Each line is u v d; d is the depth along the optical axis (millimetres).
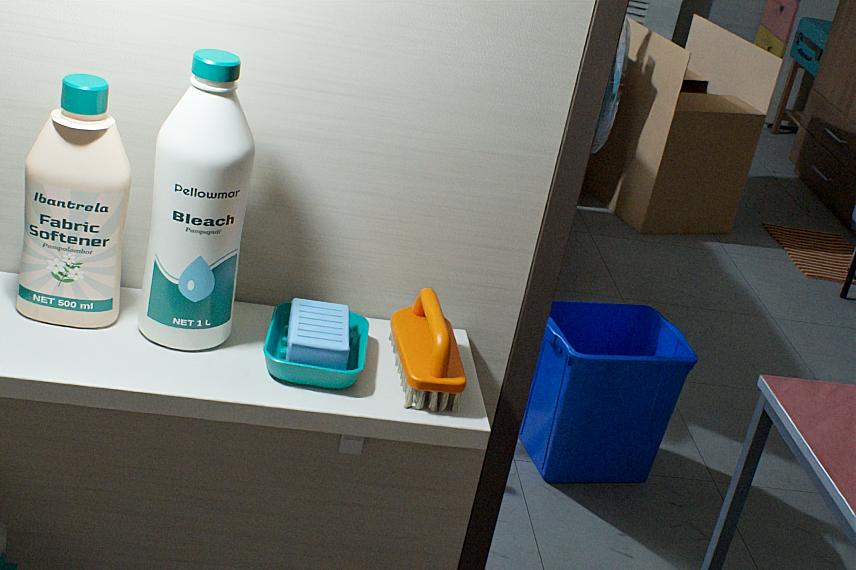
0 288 1208
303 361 1150
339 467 1376
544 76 1208
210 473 1364
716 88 5786
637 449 3654
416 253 1275
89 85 1087
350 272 1277
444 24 1178
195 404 1106
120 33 1154
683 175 5466
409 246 1271
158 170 1113
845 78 6200
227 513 1388
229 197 1114
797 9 7127
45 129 1103
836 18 6377
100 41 1156
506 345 1330
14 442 1326
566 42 1196
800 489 3865
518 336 1322
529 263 1291
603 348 3820
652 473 3788
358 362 1178
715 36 5781
